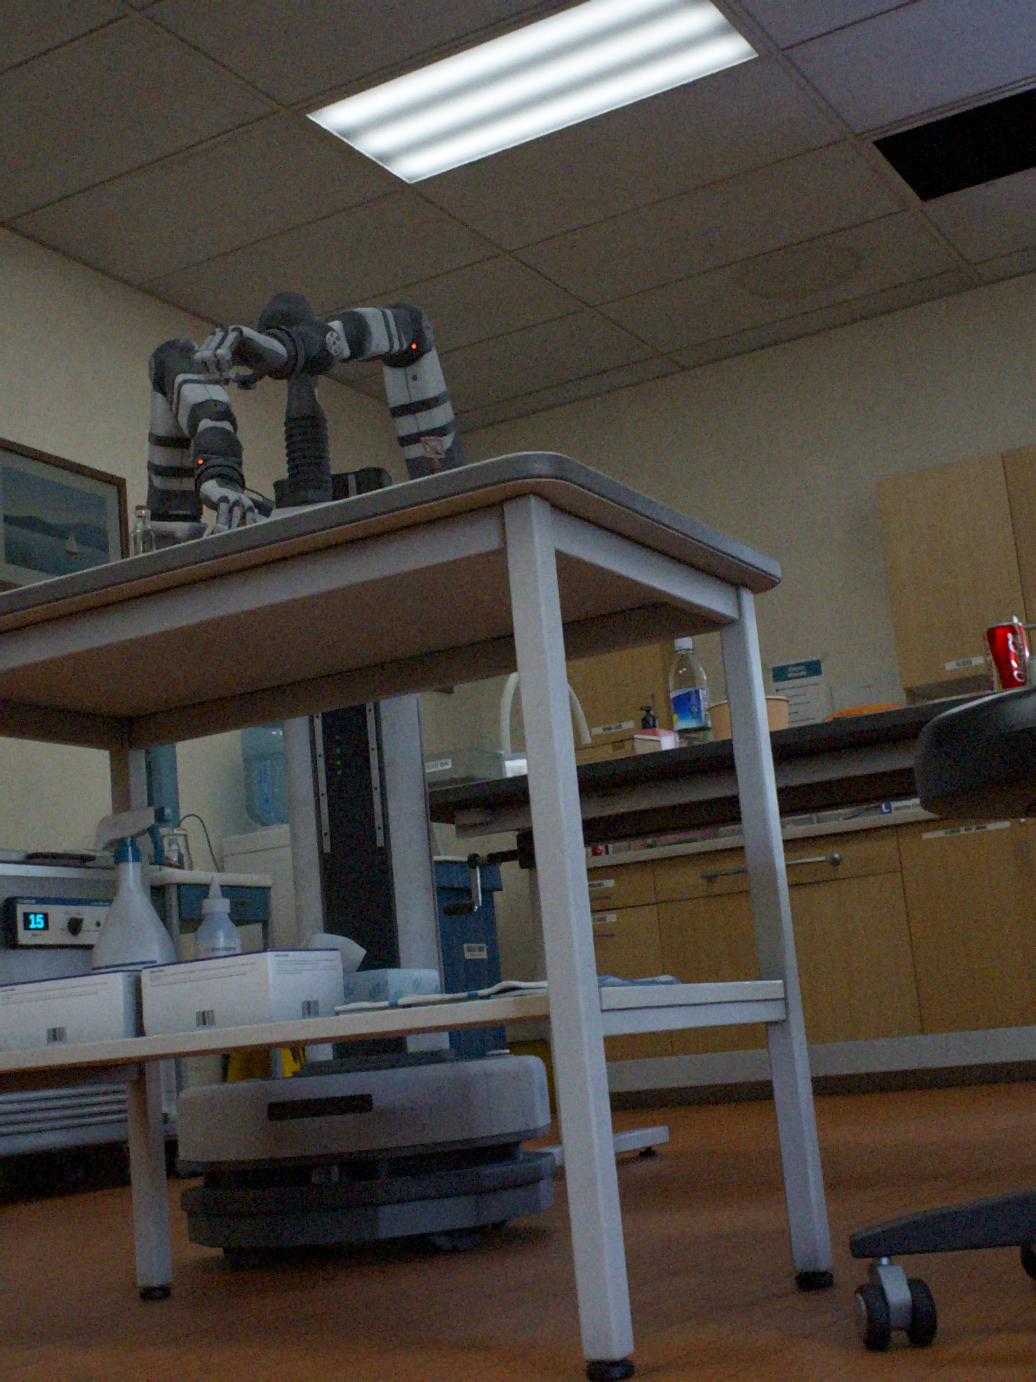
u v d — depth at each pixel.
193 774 5.926
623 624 1.989
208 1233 2.433
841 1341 1.485
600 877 6.592
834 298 6.743
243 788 6.142
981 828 5.922
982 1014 5.853
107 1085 4.561
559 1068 1.457
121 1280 2.446
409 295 6.365
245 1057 5.441
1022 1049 3.253
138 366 6.041
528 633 1.517
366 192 5.578
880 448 6.879
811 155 5.598
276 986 1.702
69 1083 2.138
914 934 5.993
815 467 7.002
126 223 5.634
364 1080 2.366
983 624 6.270
